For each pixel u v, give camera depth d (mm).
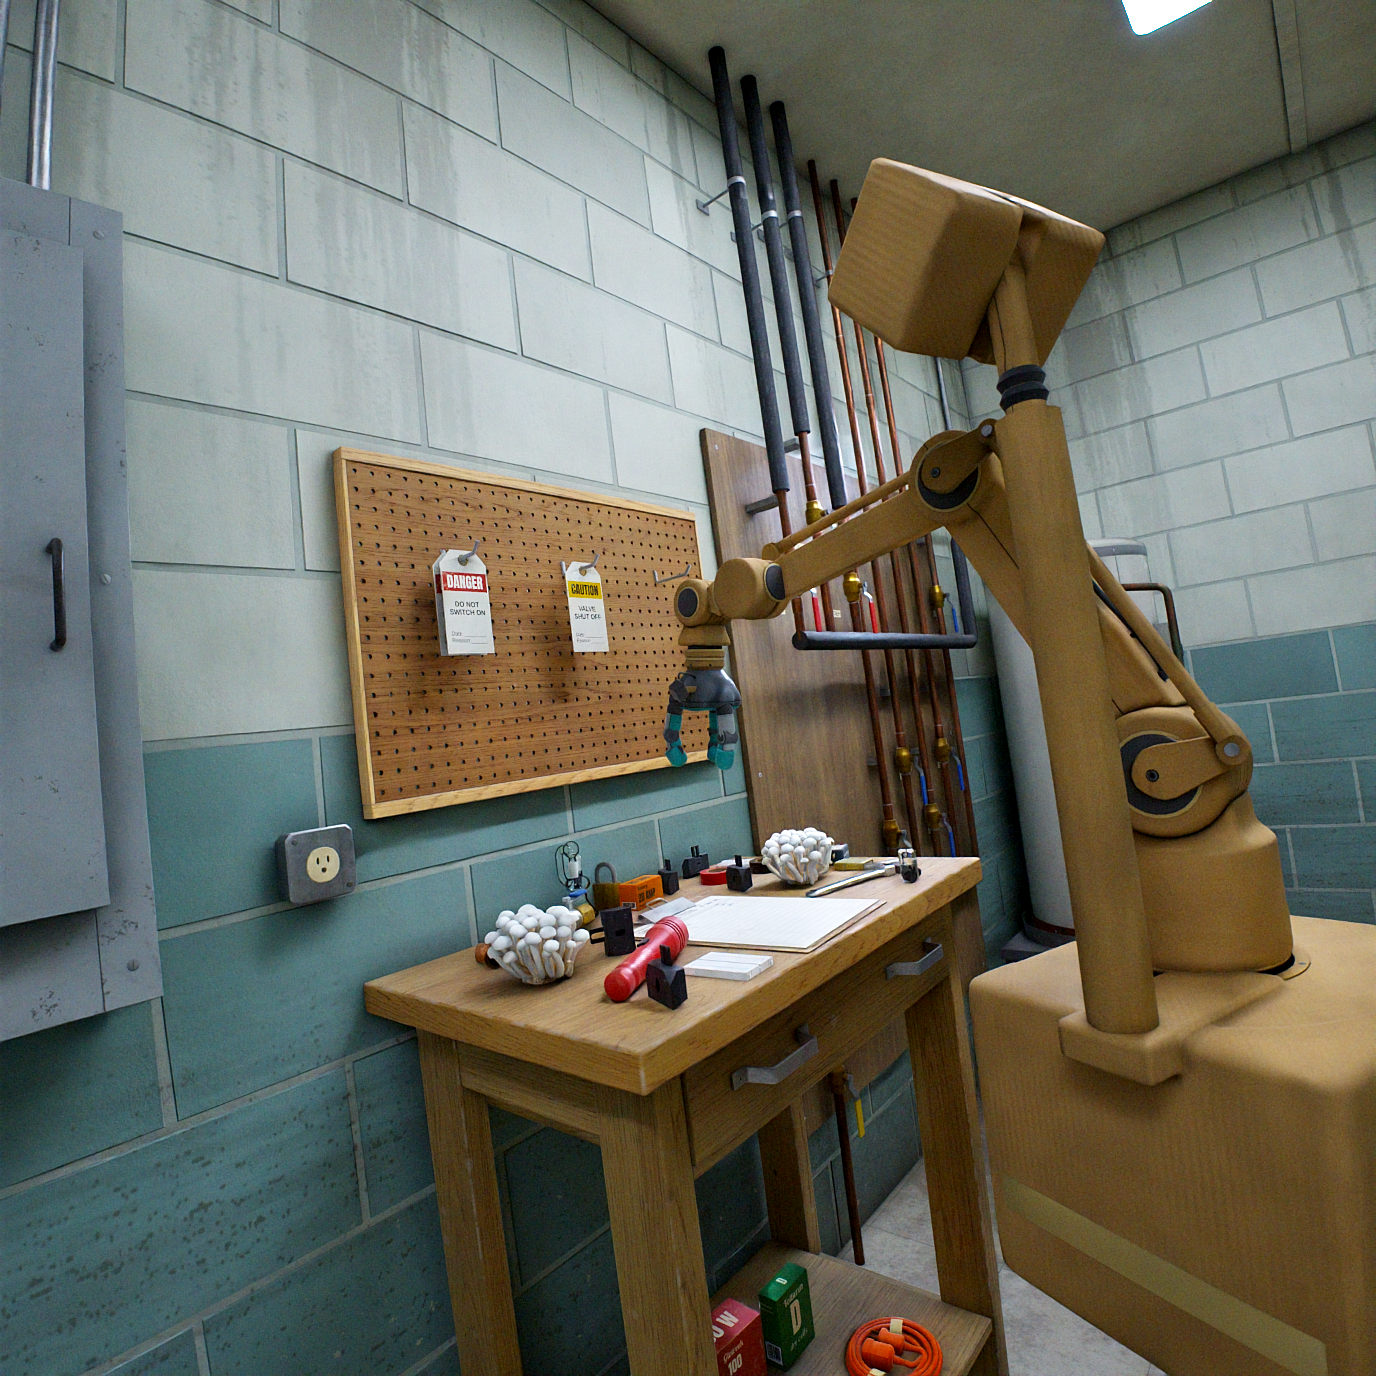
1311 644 2398
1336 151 2279
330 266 1082
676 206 1758
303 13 1093
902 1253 1637
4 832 634
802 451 1817
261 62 1034
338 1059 947
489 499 1213
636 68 1720
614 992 793
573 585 1254
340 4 1144
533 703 1224
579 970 921
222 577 922
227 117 989
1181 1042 557
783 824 1695
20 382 681
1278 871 666
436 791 1075
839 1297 1268
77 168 845
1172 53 1914
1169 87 2039
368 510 1055
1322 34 1861
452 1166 949
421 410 1172
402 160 1202
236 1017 867
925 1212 1764
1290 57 1933
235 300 973
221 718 901
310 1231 888
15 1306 674
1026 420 602
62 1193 719
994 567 818
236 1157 842
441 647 1076
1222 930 649
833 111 2033
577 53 1568
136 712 746
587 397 1450
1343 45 1901
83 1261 721
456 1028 839
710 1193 1394
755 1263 1381
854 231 658
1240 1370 525
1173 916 669
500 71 1391
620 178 1618
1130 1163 601
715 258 1850
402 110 1213
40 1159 711
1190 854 661
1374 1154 473
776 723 1729
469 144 1311
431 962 1041
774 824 1670
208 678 896
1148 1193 588
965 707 2616
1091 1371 1262
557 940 902
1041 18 1779
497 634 1190
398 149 1196
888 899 1068
